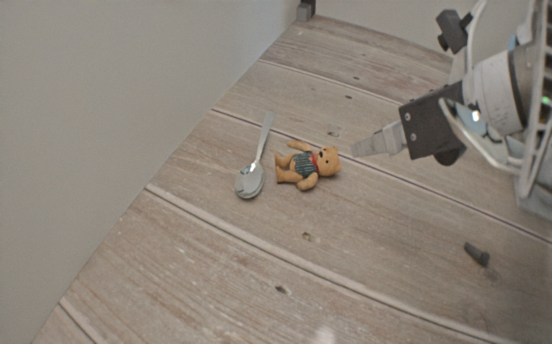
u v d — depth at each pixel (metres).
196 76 0.595
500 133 0.262
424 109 0.312
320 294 0.408
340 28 0.953
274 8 0.831
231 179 0.540
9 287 0.294
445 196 0.513
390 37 0.931
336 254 0.447
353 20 0.979
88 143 0.393
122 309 0.385
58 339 0.344
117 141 0.445
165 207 0.500
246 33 0.729
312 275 0.426
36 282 0.337
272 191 0.523
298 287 0.415
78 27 0.332
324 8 1.004
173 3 0.484
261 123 0.637
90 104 0.382
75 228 0.396
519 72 0.223
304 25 0.959
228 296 0.406
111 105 0.419
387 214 0.491
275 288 0.414
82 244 0.413
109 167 0.440
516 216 0.477
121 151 0.458
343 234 0.469
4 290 0.286
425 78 0.775
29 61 0.278
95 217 0.431
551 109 0.104
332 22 0.983
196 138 0.609
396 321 0.378
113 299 0.393
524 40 0.427
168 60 0.511
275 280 0.422
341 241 0.461
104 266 0.425
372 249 0.451
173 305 0.395
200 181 0.537
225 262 0.439
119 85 0.424
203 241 0.461
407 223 0.479
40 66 0.294
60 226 0.369
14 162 0.285
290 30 0.931
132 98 0.455
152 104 0.501
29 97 0.289
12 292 0.299
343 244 0.457
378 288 0.410
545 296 0.367
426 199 0.510
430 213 0.490
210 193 0.520
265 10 0.787
